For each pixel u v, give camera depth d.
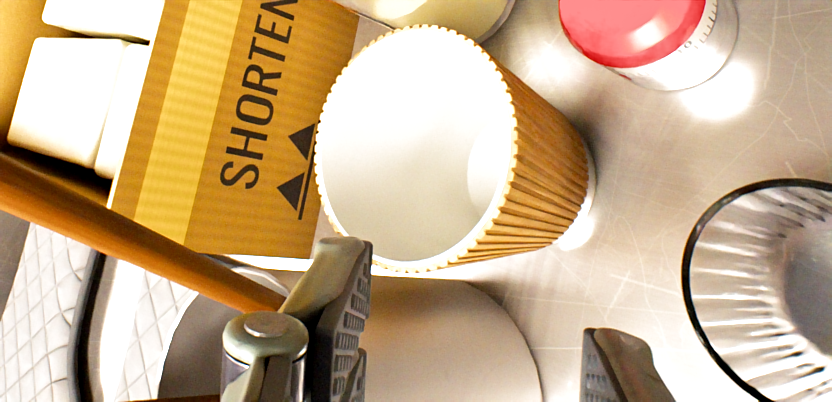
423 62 0.338
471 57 0.315
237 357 0.117
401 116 0.360
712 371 0.292
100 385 0.569
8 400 0.606
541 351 0.341
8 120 0.676
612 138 0.347
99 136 0.556
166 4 0.381
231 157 0.412
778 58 0.308
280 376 0.109
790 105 0.300
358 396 0.160
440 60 0.335
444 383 0.284
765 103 0.307
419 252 0.308
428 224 0.347
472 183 0.389
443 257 0.270
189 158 0.392
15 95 0.681
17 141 0.641
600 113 0.355
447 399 0.282
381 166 0.352
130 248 0.206
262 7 0.428
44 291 0.617
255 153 0.425
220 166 0.407
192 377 0.314
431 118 0.371
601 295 0.330
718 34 0.304
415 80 0.350
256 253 0.426
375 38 0.473
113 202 0.360
